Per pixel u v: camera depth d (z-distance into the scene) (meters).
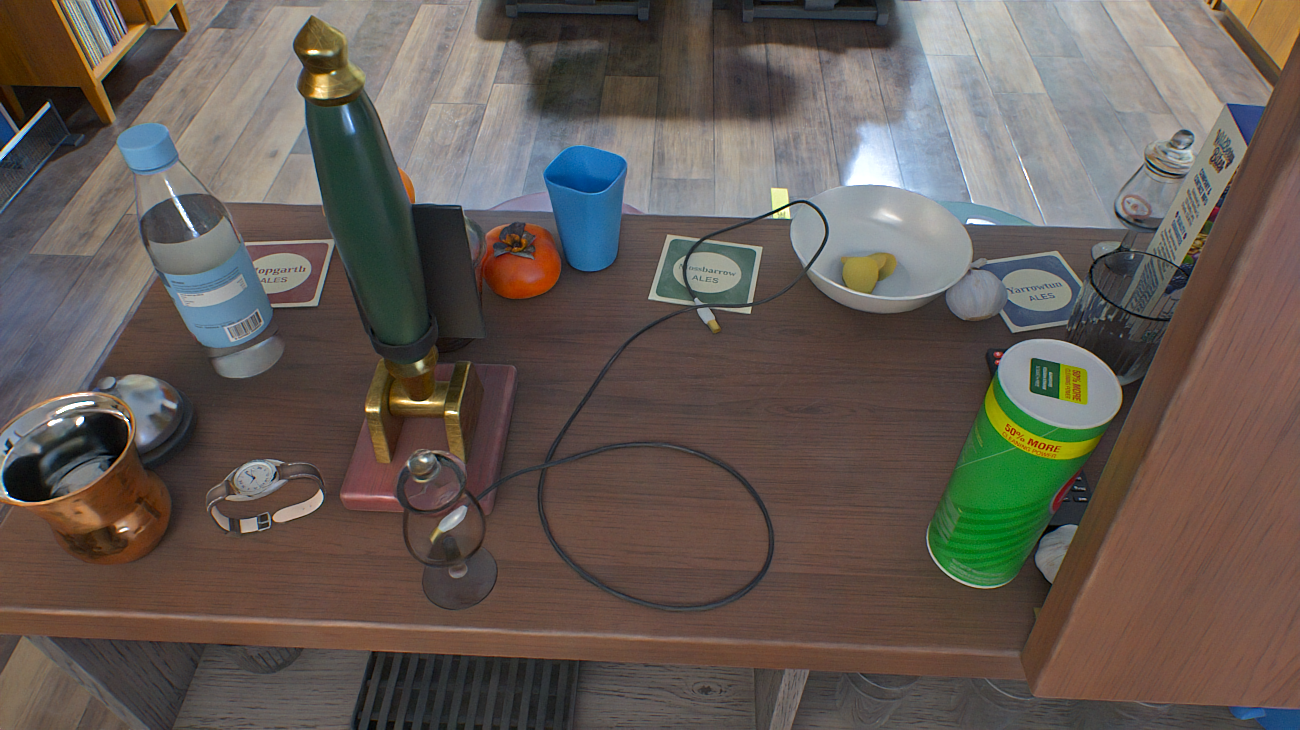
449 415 0.620
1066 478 0.514
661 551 0.626
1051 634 0.520
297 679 0.854
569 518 0.644
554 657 0.609
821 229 0.828
